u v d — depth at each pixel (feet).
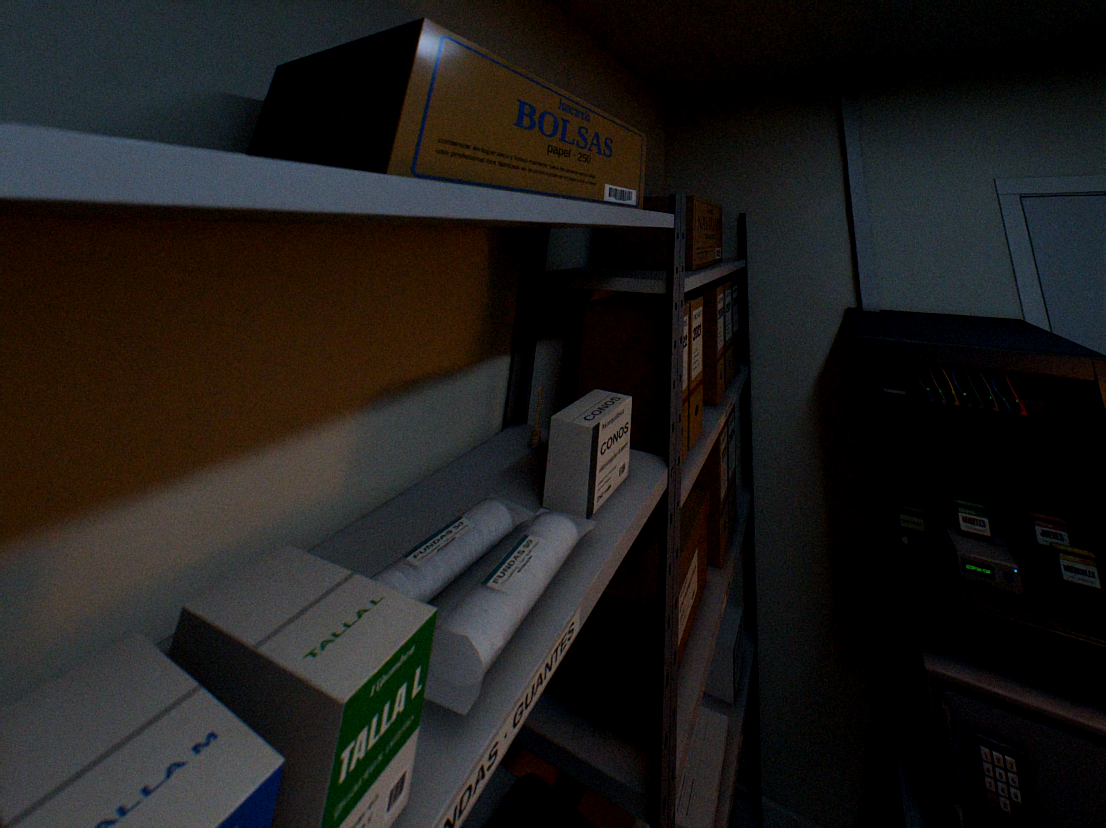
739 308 4.893
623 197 2.116
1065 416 2.790
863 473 3.990
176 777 0.677
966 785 2.404
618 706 2.191
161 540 1.280
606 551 1.590
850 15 3.700
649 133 5.378
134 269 1.270
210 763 0.695
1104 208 3.886
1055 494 3.440
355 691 0.806
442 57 1.167
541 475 2.085
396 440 1.987
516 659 1.186
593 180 1.860
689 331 2.963
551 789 1.878
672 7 3.587
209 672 0.908
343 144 1.115
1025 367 2.783
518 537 1.539
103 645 1.167
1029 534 3.320
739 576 4.150
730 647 3.419
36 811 0.636
